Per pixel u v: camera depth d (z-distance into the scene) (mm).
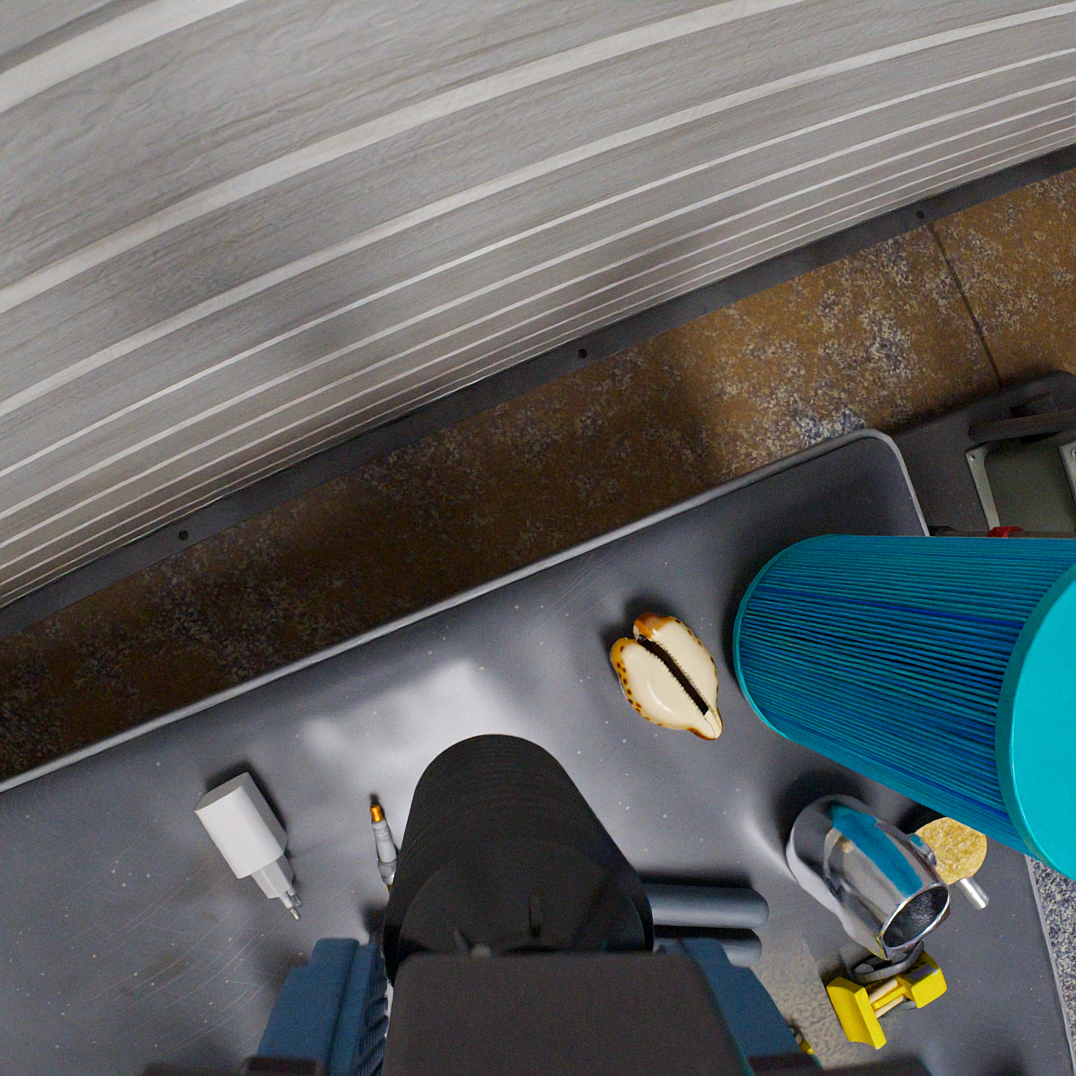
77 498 587
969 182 1148
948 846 581
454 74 241
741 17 282
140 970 521
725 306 1122
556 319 834
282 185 263
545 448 1088
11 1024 507
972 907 616
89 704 1005
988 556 368
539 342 948
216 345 401
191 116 197
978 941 618
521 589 566
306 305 409
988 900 601
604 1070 77
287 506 1040
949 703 336
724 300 1120
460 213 378
